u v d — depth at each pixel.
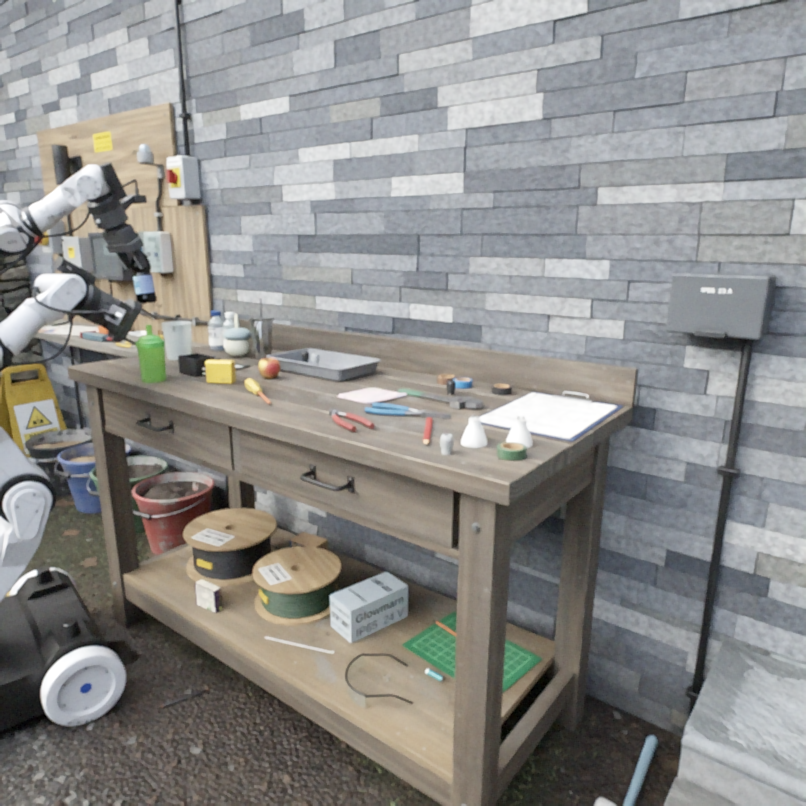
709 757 1.196
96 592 2.270
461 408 1.435
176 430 1.635
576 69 1.456
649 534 1.572
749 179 1.291
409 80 1.738
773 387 1.342
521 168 1.587
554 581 1.773
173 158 2.329
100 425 1.881
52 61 2.862
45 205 1.685
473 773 1.211
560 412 1.386
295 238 2.135
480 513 1.075
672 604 1.577
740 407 1.361
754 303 1.242
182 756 1.556
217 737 1.615
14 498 1.608
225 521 2.100
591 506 1.477
